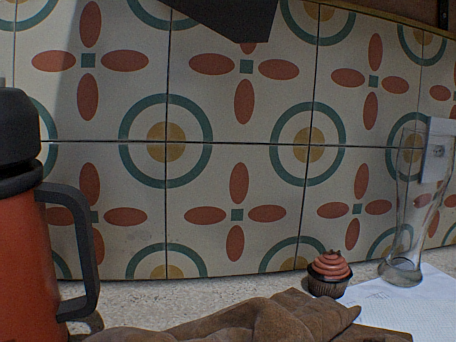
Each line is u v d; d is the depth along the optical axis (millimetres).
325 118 450
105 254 420
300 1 401
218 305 404
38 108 357
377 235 524
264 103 424
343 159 472
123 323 350
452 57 482
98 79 368
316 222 486
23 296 218
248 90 415
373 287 451
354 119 461
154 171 410
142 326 350
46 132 366
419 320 365
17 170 219
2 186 195
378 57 447
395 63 457
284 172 453
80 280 423
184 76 392
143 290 422
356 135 468
